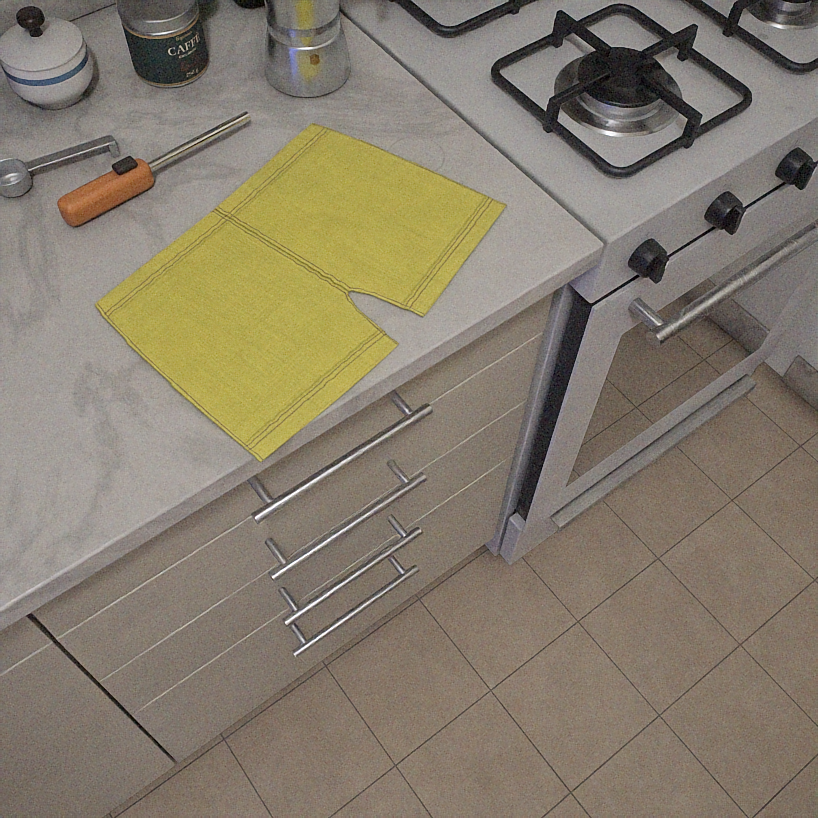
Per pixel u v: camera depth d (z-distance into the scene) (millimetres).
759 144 955
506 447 1224
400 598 1418
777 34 1056
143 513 700
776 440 1795
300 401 755
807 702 1522
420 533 1117
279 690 1364
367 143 922
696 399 1533
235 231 855
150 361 773
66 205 833
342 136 928
